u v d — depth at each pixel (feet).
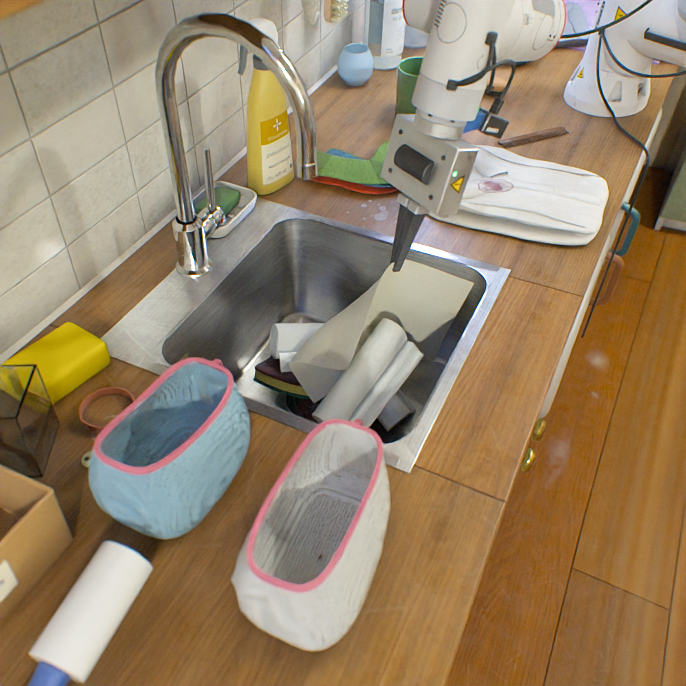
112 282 3.404
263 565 2.352
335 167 4.040
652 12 4.159
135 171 3.428
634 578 5.623
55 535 2.340
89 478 2.361
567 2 5.847
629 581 5.604
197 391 2.727
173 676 2.138
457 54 2.664
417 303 3.500
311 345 3.379
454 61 2.677
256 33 2.542
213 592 2.313
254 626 2.237
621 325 7.637
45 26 2.743
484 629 5.309
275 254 3.856
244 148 4.268
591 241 3.666
